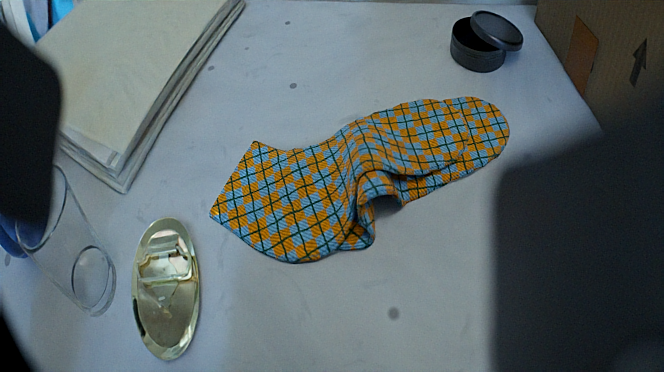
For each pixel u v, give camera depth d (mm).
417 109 278
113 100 178
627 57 232
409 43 378
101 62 210
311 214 183
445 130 258
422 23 418
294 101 281
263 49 343
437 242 183
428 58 356
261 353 106
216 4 342
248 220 171
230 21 368
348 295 148
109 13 290
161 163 187
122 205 139
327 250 164
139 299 93
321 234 172
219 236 158
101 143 139
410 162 222
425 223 195
